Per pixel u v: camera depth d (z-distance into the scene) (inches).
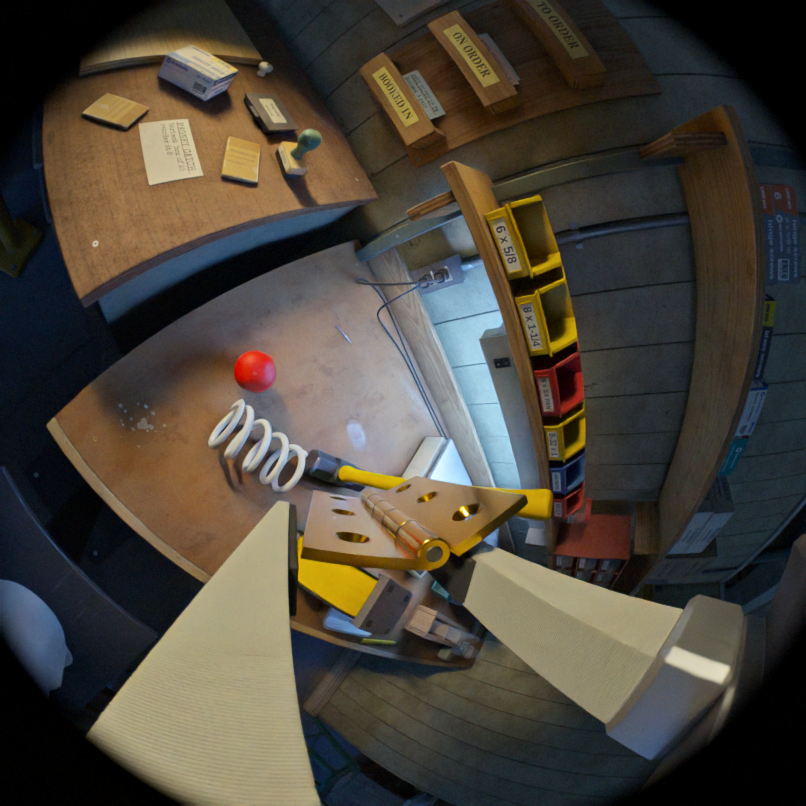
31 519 3.77
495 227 11.20
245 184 10.47
